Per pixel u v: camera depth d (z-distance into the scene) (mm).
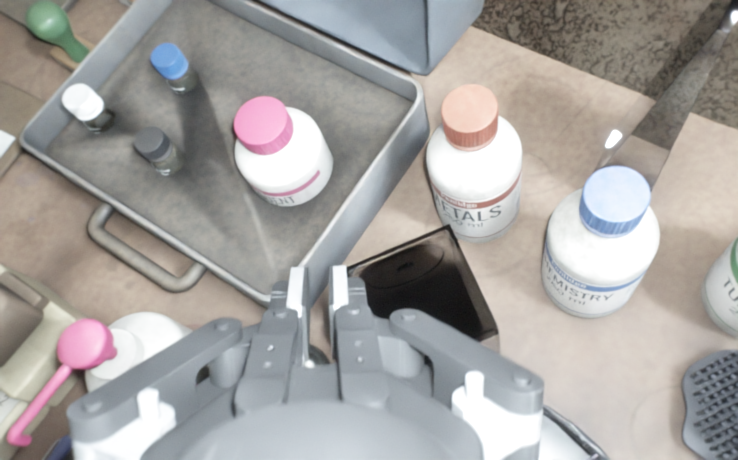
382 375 173
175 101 559
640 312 466
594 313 452
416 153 532
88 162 551
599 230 360
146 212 524
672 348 454
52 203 589
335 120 525
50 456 493
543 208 507
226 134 538
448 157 417
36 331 485
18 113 627
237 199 514
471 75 562
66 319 484
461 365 193
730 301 414
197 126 546
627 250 377
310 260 461
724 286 414
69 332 373
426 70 484
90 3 669
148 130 511
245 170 479
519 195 473
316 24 526
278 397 164
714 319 448
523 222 505
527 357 467
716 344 450
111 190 537
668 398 443
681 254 476
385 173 498
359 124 519
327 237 466
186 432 166
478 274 496
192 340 206
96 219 532
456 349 199
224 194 517
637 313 466
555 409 452
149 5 586
